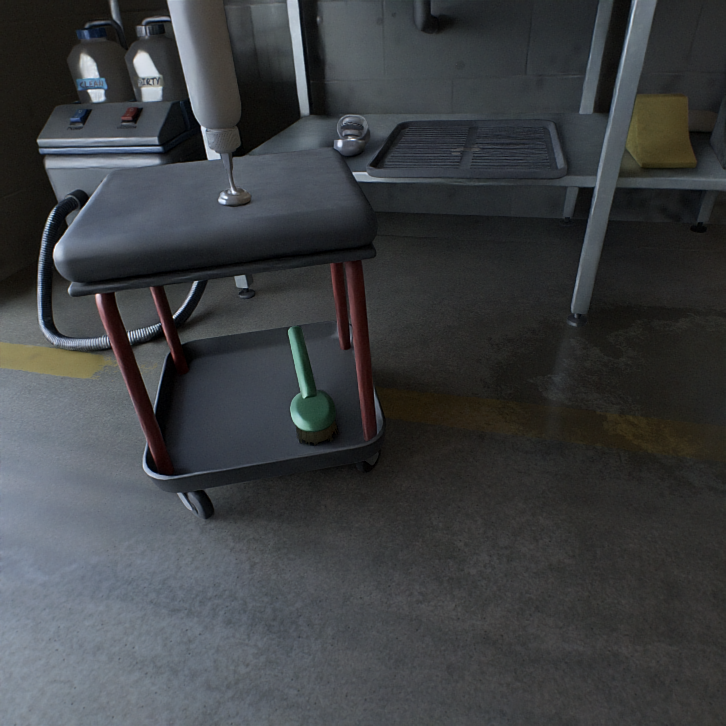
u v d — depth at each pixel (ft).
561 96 4.919
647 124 3.570
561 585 2.278
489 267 4.746
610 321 3.924
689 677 1.960
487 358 3.638
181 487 2.450
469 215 5.781
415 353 3.734
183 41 1.696
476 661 2.047
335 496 2.741
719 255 4.681
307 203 2.016
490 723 1.877
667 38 4.479
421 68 5.074
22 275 5.176
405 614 2.214
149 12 5.395
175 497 2.796
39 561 2.525
